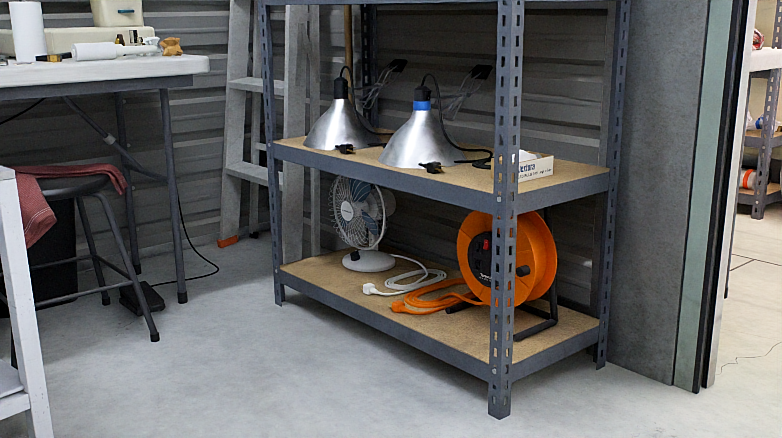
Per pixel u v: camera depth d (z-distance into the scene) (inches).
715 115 63.04
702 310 67.11
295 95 97.23
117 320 87.29
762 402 67.79
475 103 83.06
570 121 73.96
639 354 72.81
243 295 94.42
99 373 74.64
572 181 65.52
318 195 102.35
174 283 98.82
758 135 123.63
